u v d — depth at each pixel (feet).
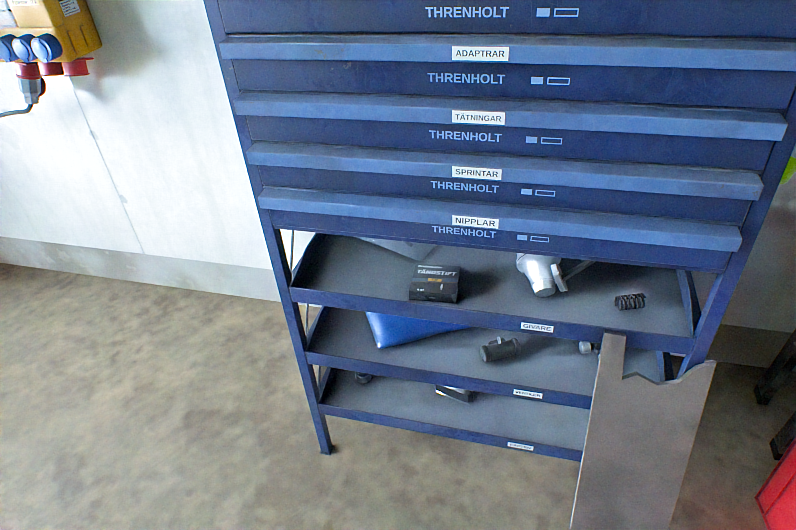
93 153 6.046
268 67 2.747
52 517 4.680
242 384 5.760
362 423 5.267
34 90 5.213
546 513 4.435
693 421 3.327
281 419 5.367
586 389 3.736
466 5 2.322
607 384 3.342
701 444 4.826
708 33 2.144
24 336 6.592
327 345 4.242
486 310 3.484
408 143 2.807
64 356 6.270
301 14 2.533
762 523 4.231
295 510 4.604
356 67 2.625
